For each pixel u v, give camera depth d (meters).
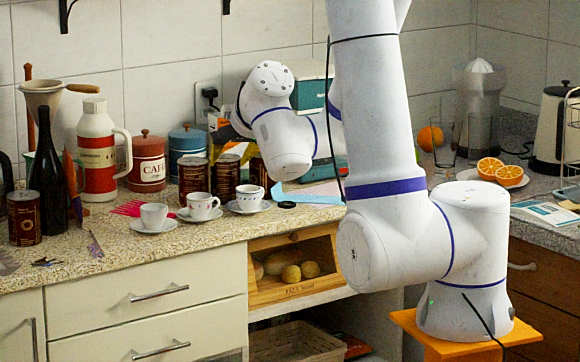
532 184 3.404
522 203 3.215
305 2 3.631
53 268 2.801
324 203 3.237
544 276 3.108
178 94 3.460
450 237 2.497
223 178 3.209
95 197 3.243
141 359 3.001
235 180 3.221
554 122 3.460
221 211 3.131
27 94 3.043
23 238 2.922
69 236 3.004
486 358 2.609
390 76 2.477
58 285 2.829
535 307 3.151
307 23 3.652
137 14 3.333
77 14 3.234
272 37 3.594
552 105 3.457
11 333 2.786
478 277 2.552
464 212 2.516
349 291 3.355
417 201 2.473
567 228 3.058
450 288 2.569
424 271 2.490
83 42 3.262
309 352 3.560
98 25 3.275
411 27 3.876
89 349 2.912
